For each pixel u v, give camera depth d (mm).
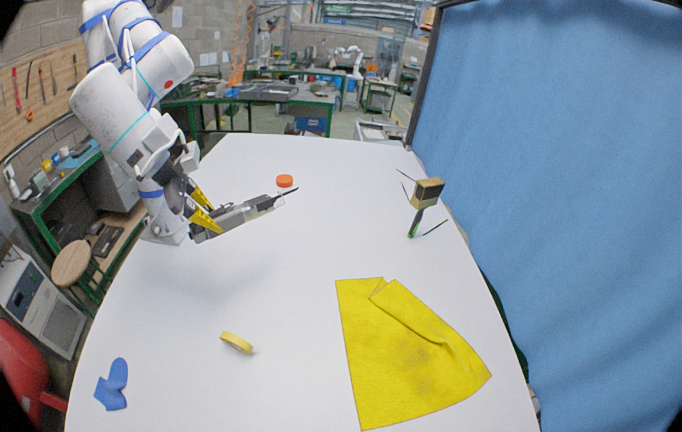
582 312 339
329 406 385
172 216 657
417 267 752
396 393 420
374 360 486
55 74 509
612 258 282
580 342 315
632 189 239
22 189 432
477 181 852
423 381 446
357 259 748
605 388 184
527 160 575
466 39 856
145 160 257
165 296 500
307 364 460
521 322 530
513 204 633
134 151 239
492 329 572
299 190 1007
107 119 188
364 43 8136
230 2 2939
